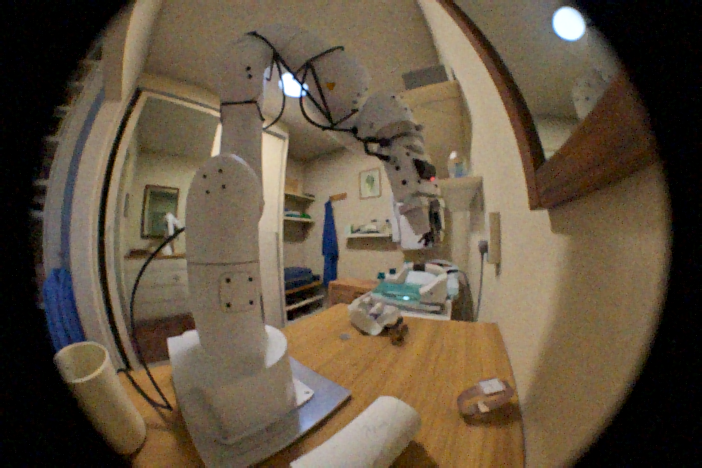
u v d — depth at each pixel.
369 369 0.233
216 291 0.125
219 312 0.124
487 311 0.448
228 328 0.127
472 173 0.816
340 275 2.482
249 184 0.151
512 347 0.188
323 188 2.688
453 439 0.087
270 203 1.740
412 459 0.075
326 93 0.214
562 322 0.080
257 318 0.154
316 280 2.590
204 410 0.075
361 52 0.917
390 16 0.587
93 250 0.376
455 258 1.695
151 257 0.139
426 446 0.088
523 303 0.186
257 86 0.193
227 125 0.233
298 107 1.550
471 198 0.826
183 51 0.509
